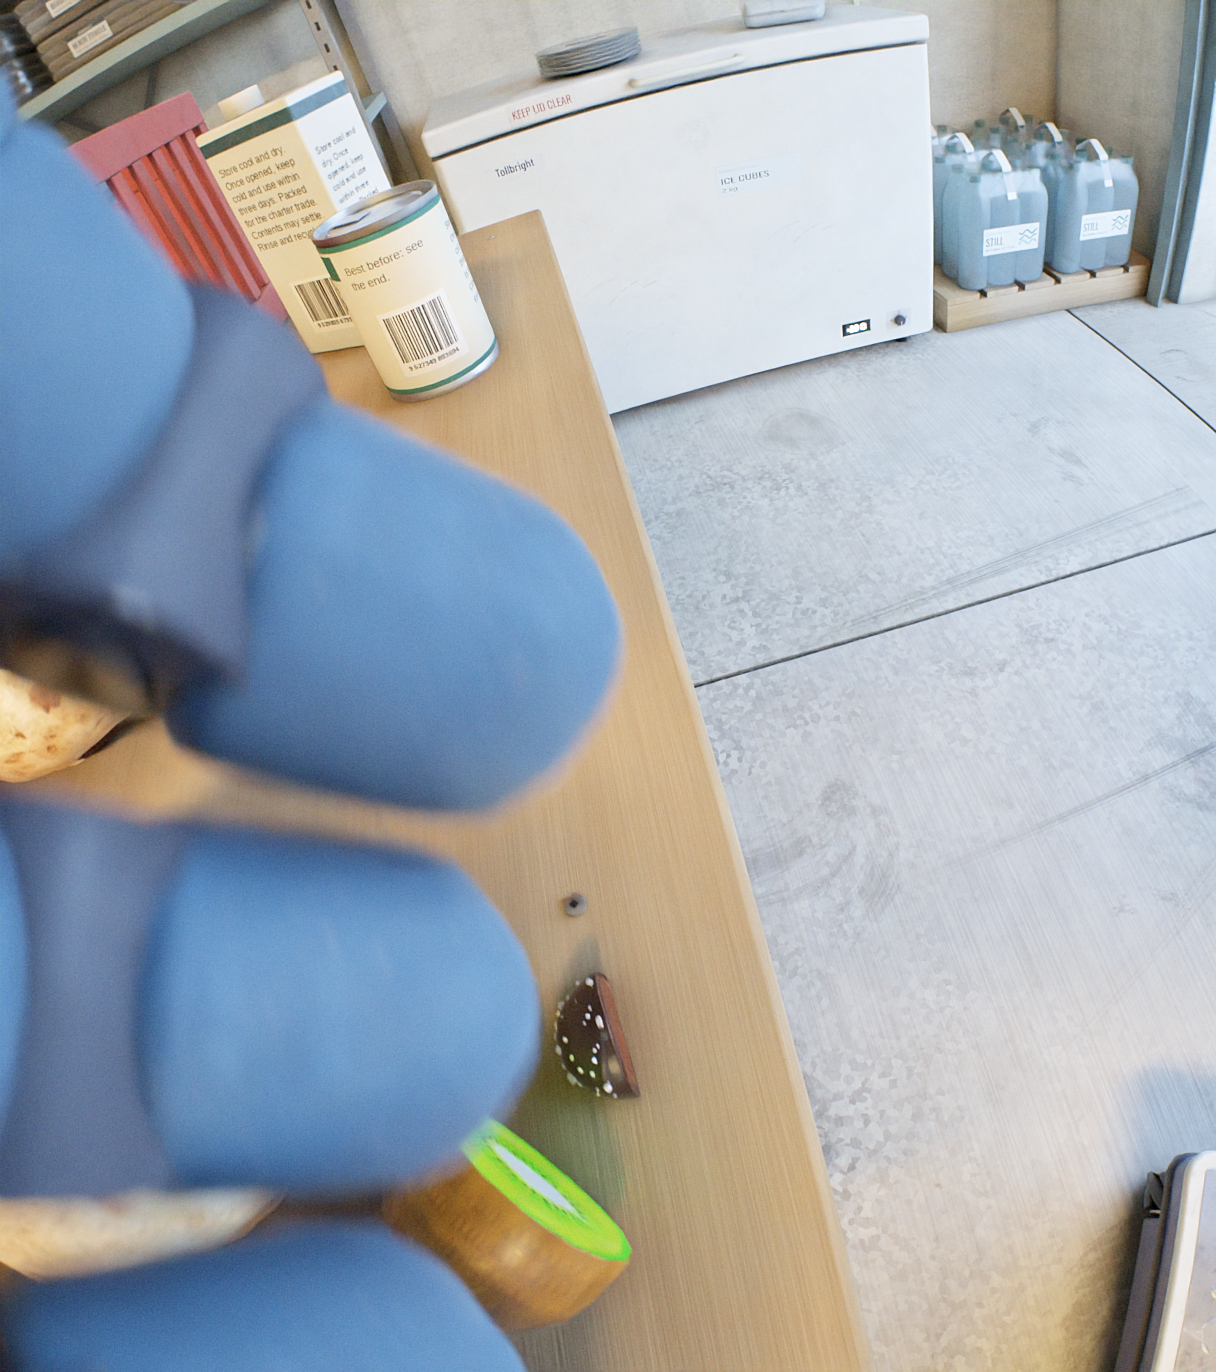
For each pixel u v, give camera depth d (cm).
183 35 121.5
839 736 117.9
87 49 105.4
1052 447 145.0
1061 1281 63.8
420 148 177.0
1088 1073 77.6
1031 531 132.6
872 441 159.7
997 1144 76.2
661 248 151.2
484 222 141.0
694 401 186.0
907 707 117.6
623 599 27.7
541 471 34.1
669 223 146.9
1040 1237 67.8
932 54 168.4
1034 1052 81.5
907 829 105.3
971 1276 67.6
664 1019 18.2
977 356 171.0
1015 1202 71.3
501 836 22.8
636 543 29.3
